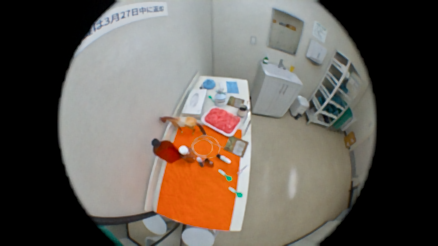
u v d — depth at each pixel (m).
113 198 0.130
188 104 0.622
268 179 1.129
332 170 0.957
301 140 1.425
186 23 0.414
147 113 0.356
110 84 0.154
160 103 0.439
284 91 1.115
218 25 0.896
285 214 0.775
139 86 0.281
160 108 0.446
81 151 0.063
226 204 0.360
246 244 0.564
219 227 0.288
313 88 1.299
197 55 0.774
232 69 1.485
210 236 0.460
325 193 0.742
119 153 0.213
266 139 1.468
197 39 0.668
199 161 0.433
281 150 1.353
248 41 1.039
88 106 0.091
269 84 1.143
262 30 0.841
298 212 0.730
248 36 0.973
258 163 1.268
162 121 0.451
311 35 0.557
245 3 0.538
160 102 0.438
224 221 0.308
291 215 0.736
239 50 1.188
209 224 0.298
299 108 1.488
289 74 1.178
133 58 0.206
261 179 1.139
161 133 0.480
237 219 0.312
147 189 0.328
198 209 0.343
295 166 1.183
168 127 0.519
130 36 0.144
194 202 0.363
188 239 0.421
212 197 0.381
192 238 0.434
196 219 0.311
